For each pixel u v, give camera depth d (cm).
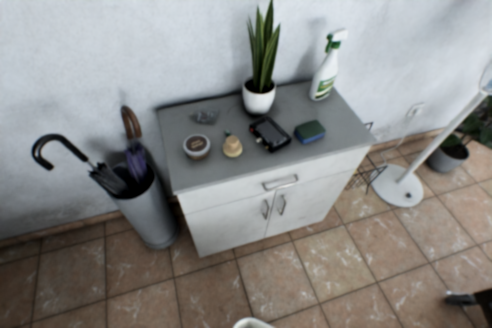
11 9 67.2
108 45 81.0
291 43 100.1
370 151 189.5
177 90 101.2
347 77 123.9
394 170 177.9
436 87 152.8
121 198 108.2
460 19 116.7
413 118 173.0
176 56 90.4
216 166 87.1
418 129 187.4
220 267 141.6
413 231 155.6
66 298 131.5
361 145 94.4
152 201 110.7
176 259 143.6
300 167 94.1
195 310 129.6
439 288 137.6
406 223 158.5
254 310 130.1
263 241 150.4
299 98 107.7
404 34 113.7
